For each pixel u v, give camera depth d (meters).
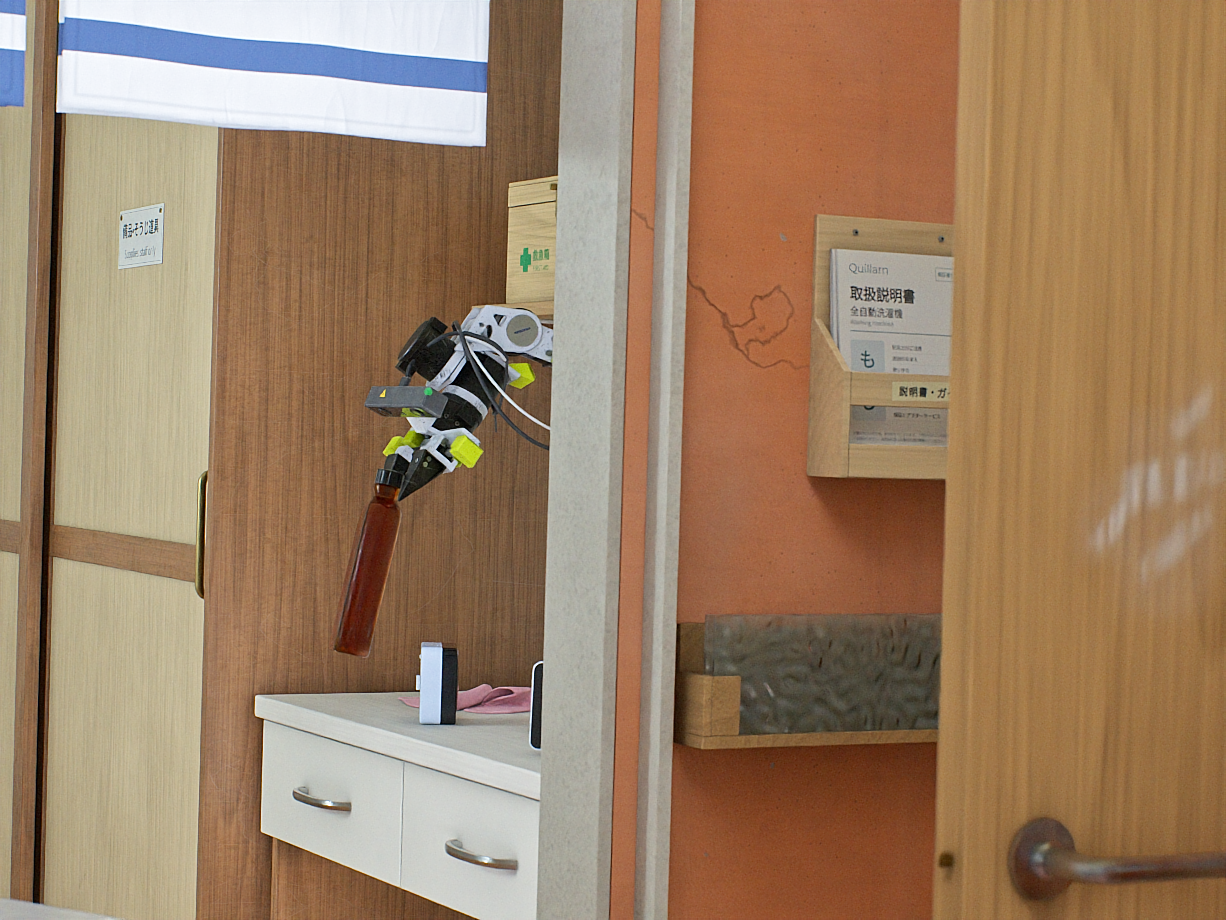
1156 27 1.618
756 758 2.562
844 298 2.571
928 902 2.658
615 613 2.489
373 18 2.524
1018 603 1.574
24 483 4.261
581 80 2.550
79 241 4.171
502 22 3.637
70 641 4.164
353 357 3.546
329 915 3.483
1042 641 1.584
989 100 1.556
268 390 3.492
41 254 4.232
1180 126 1.629
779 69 2.559
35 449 4.234
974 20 1.569
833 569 2.599
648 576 2.491
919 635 2.589
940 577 2.657
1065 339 1.588
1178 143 1.628
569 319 2.560
